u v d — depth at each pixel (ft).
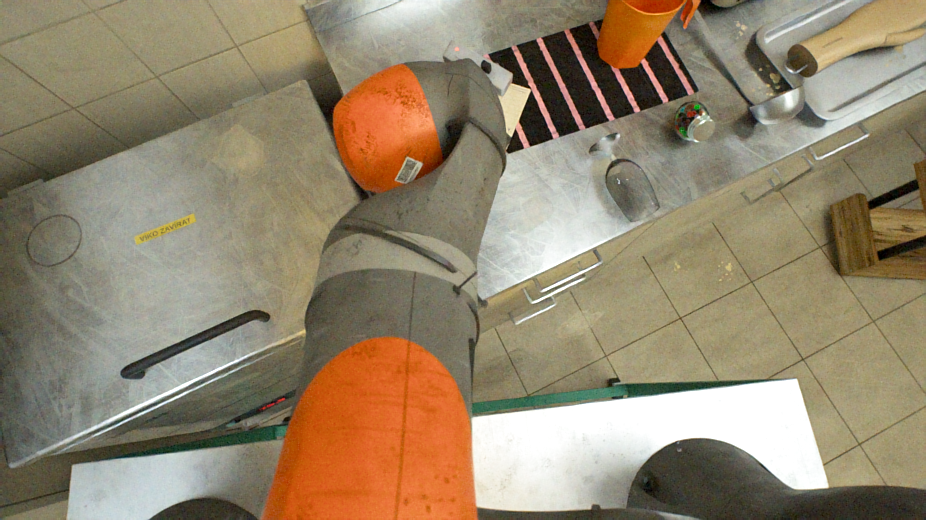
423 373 0.892
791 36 2.876
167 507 2.182
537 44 2.860
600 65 2.818
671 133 2.706
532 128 2.702
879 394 5.081
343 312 1.011
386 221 1.149
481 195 1.324
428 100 1.410
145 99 2.839
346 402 0.815
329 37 2.889
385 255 1.096
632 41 2.554
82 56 2.435
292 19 2.796
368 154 1.418
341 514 0.679
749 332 5.264
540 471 2.223
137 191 2.568
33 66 2.369
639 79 2.791
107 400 2.270
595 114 2.727
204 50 2.720
